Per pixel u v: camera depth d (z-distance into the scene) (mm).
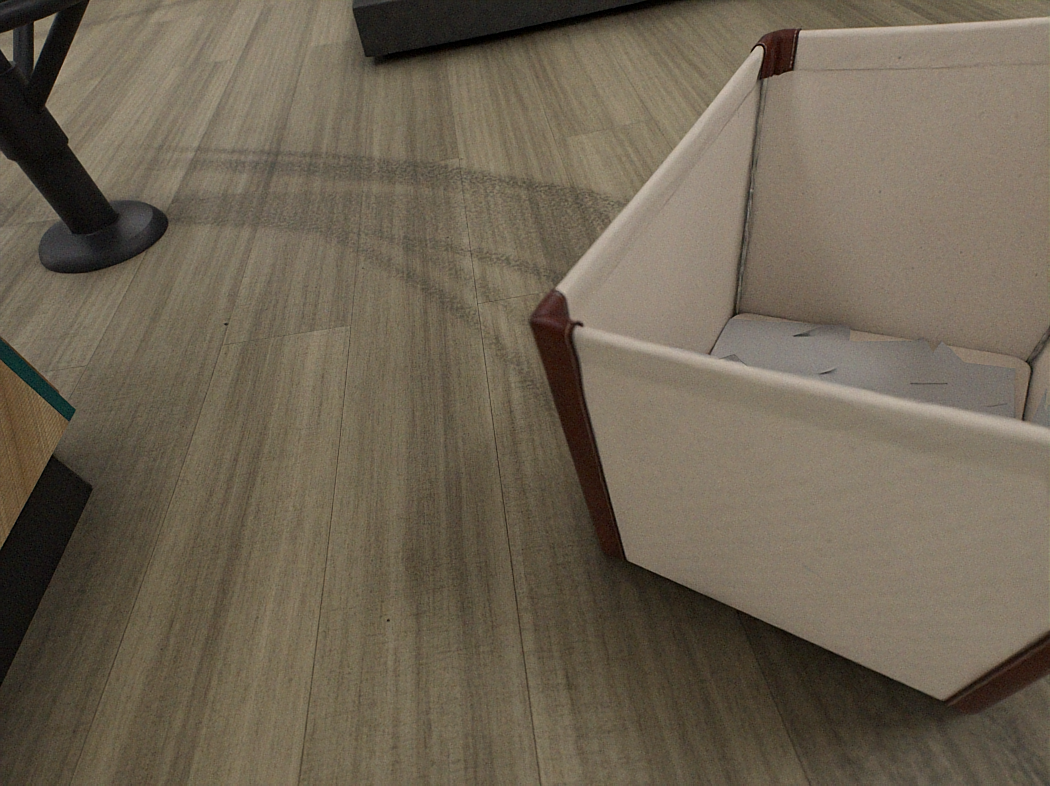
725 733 460
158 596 602
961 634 368
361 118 1331
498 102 1291
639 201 421
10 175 1331
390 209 1058
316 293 917
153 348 874
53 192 1003
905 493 302
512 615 538
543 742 470
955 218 577
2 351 597
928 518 308
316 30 1766
